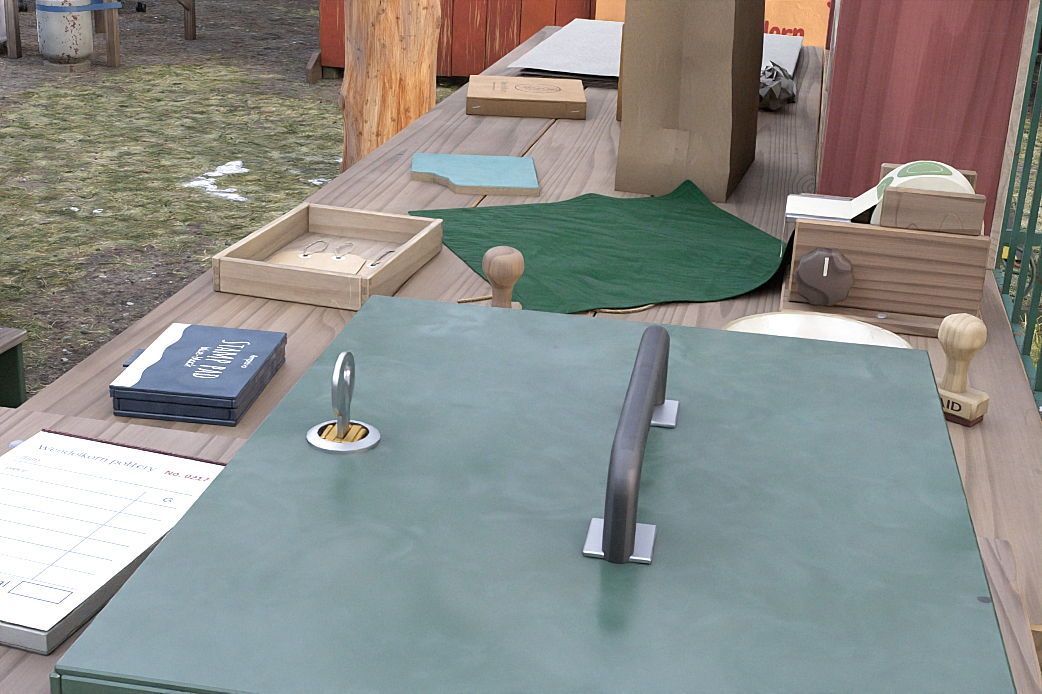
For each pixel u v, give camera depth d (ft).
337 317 3.442
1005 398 3.155
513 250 3.268
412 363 1.836
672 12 4.465
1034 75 24.434
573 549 1.400
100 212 14.166
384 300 2.057
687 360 1.890
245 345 3.058
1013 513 2.633
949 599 1.344
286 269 3.495
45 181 15.185
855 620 1.301
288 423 1.646
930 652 1.257
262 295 3.537
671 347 1.933
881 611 1.318
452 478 1.533
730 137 4.508
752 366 1.881
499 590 1.322
